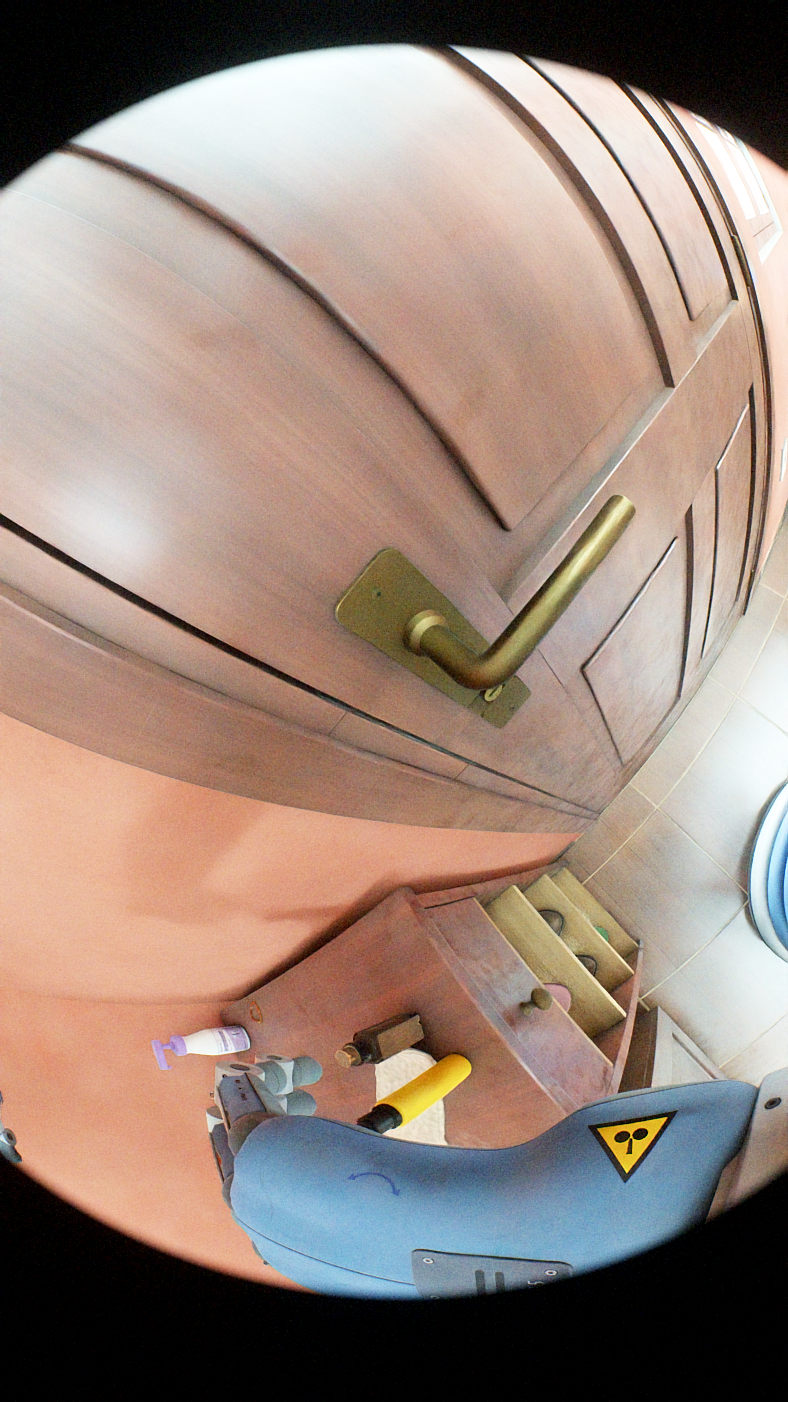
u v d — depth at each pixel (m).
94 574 0.097
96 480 0.078
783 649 0.699
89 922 0.169
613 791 0.816
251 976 0.375
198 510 0.105
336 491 0.127
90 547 0.089
